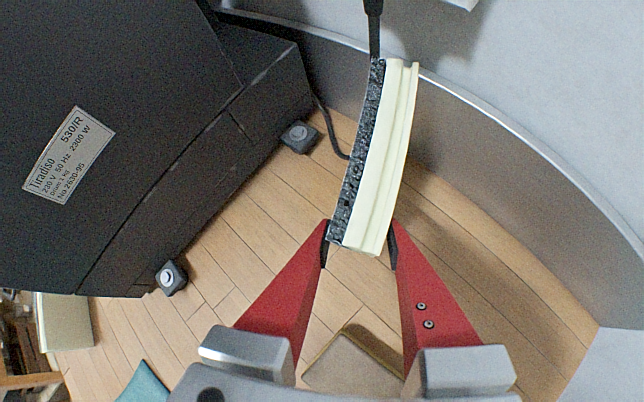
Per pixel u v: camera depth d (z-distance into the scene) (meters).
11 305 1.227
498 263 0.190
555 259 0.146
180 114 0.184
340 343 0.195
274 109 0.258
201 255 0.308
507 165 0.144
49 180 0.134
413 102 0.108
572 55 0.059
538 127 0.108
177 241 0.285
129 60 0.130
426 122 0.193
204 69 0.172
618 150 0.058
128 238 0.225
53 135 0.122
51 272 0.174
